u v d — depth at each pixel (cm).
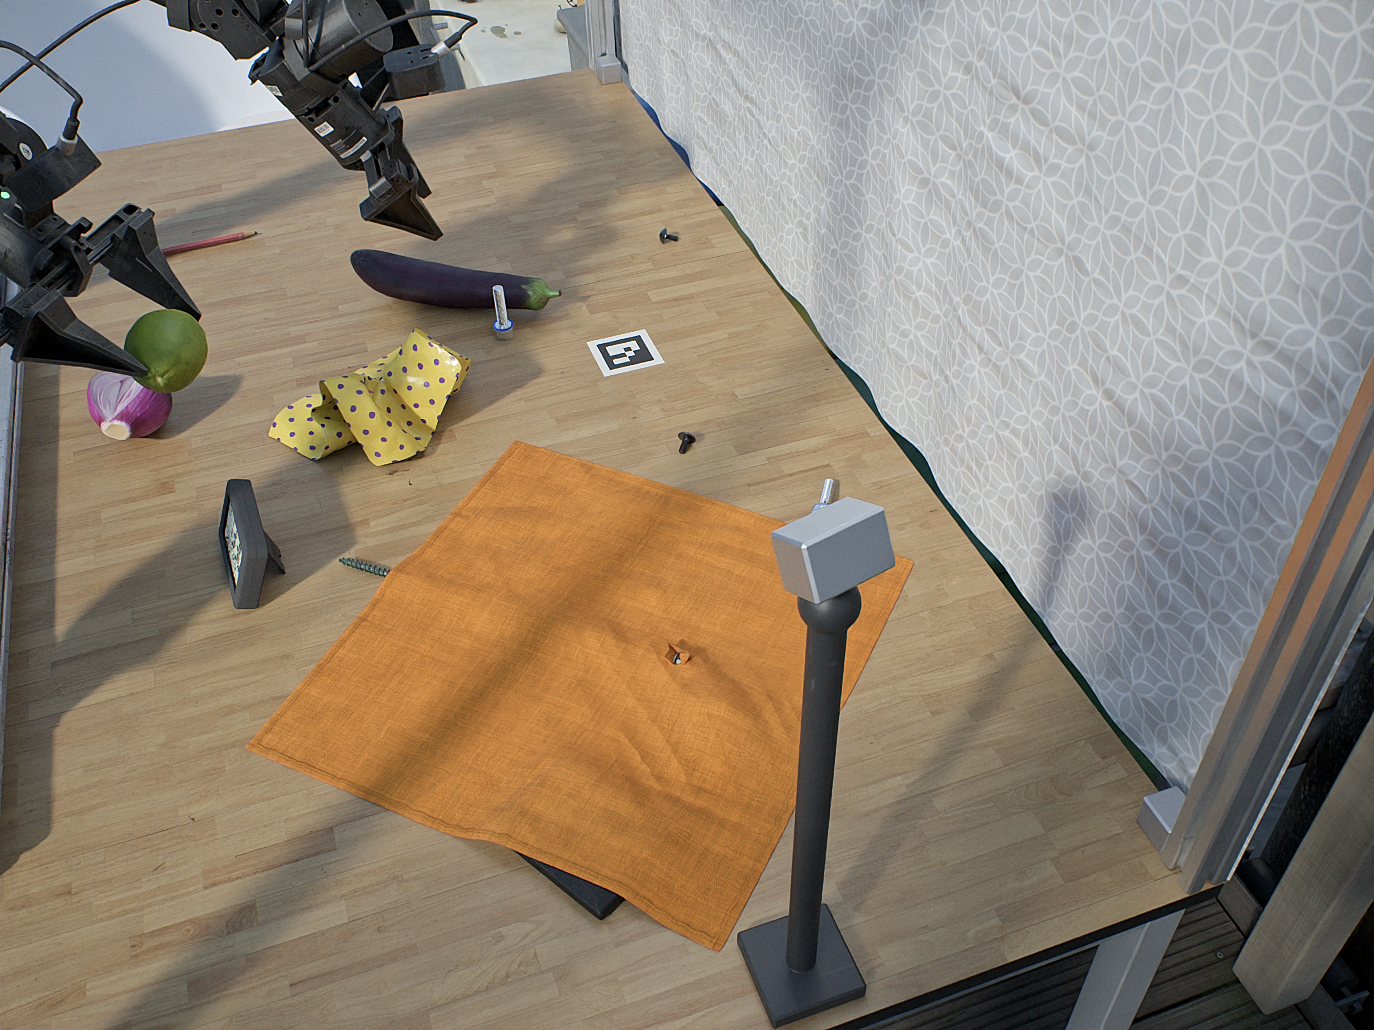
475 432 115.7
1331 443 63.6
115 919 80.4
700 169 148.3
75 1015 75.8
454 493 109.6
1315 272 62.1
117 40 236.1
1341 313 61.2
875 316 113.6
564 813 83.9
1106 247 77.5
